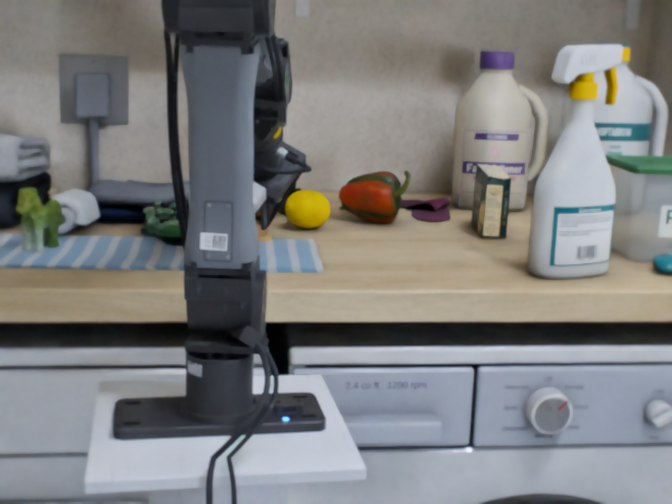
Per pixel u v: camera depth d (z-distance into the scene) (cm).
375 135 172.4
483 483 115.6
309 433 87.7
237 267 85.3
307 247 125.4
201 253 85.0
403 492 114.7
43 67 163.5
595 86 111.9
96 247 121.9
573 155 112.4
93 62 163.6
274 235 133.8
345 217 148.5
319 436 87.2
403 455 113.7
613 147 154.5
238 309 86.4
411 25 168.9
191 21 78.2
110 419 89.3
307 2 164.9
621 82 153.1
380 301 107.7
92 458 81.1
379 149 173.0
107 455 81.8
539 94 174.1
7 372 105.9
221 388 86.3
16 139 132.6
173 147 87.4
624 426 115.7
